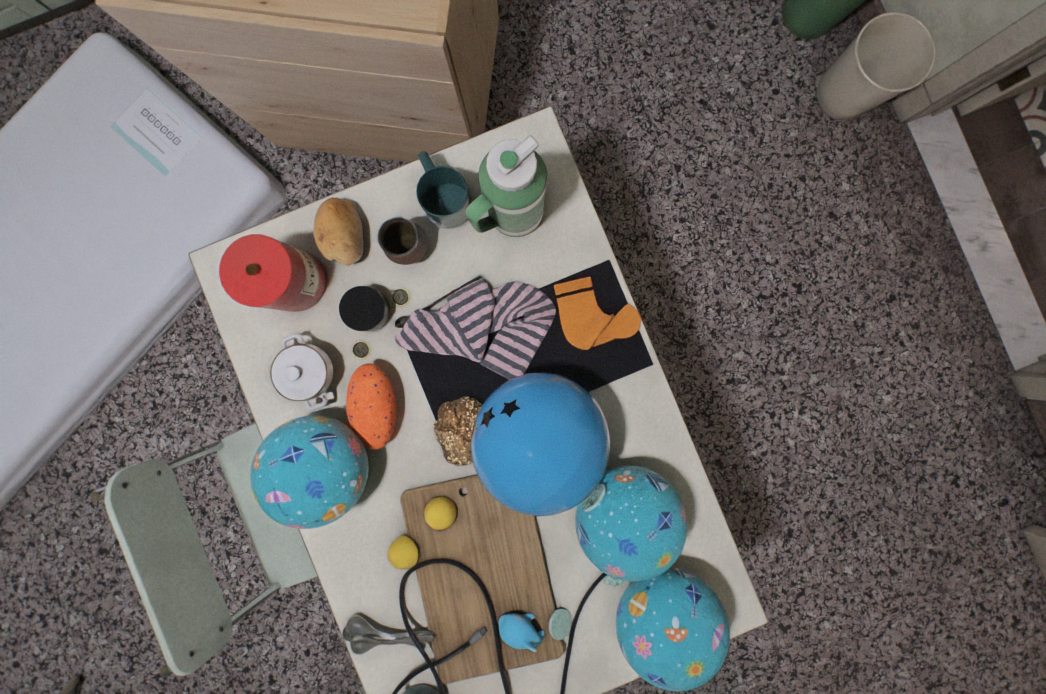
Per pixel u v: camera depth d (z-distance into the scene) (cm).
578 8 182.1
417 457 101.6
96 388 168.7
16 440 161.3
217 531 175.4
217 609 109.9
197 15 97.8
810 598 176.9
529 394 84.3
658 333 179.1
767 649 176.3
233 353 101.8
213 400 176.7
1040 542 172.0
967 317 180.4
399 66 107.8
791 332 179.6
